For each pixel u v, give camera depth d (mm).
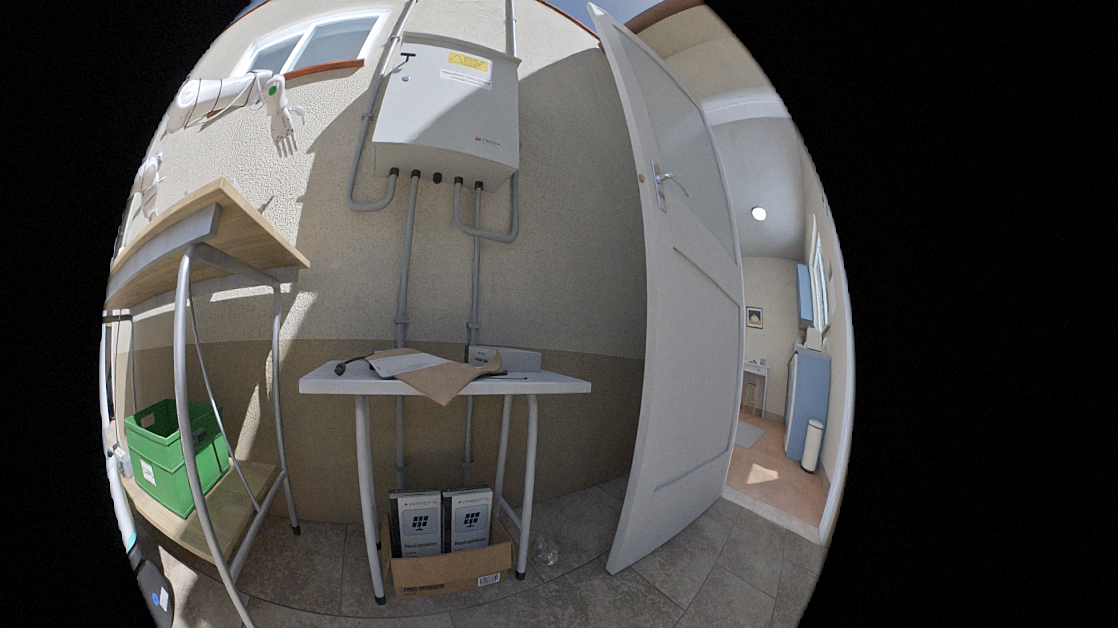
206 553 204
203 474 340
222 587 295
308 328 720
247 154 486
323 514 791
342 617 454
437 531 737
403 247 802
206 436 416
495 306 936
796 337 1477
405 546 705
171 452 209
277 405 627
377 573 534
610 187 1085
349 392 437
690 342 627
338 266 733
